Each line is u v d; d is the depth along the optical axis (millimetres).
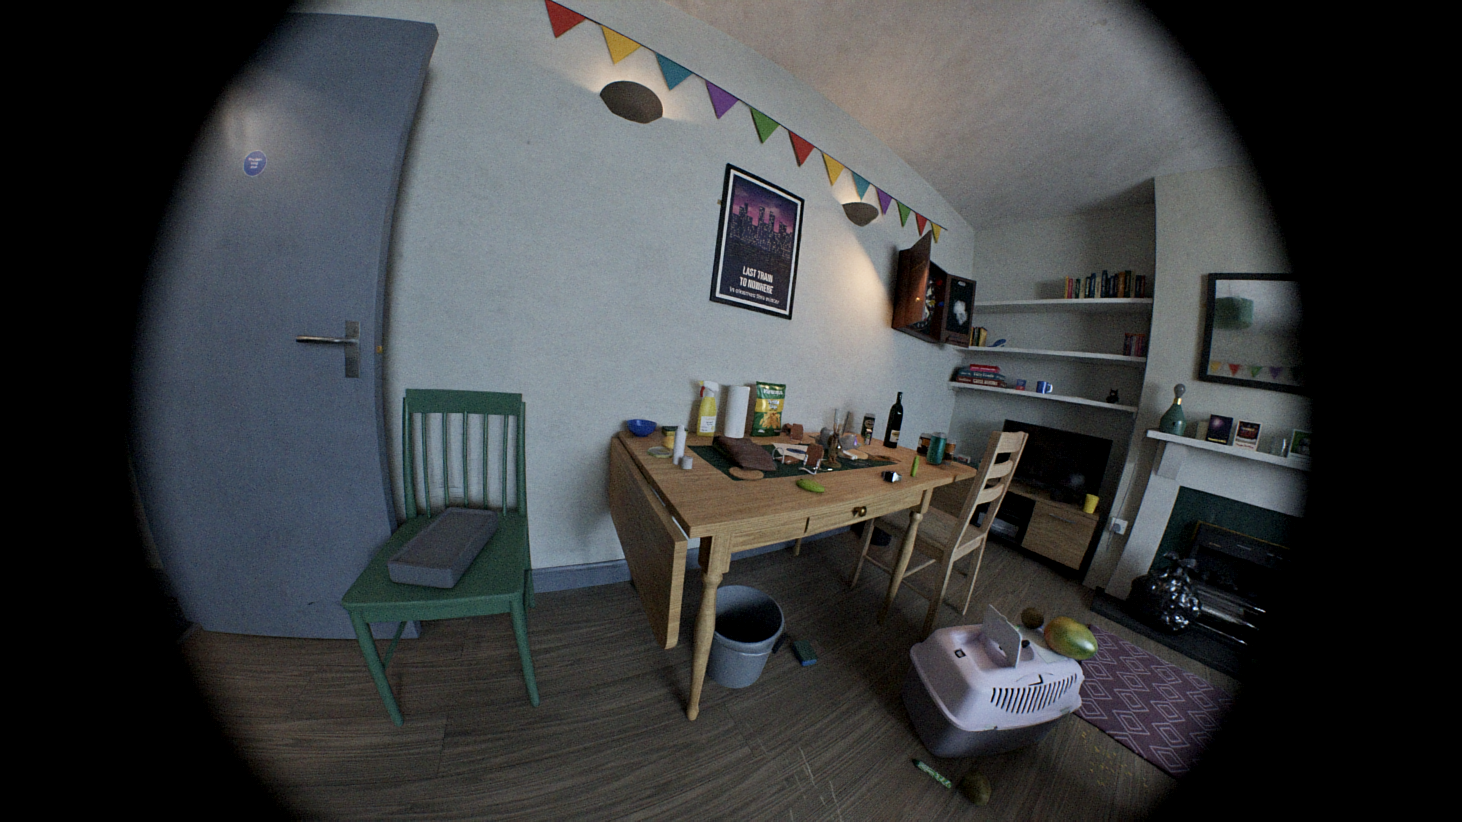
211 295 391
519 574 698
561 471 1151
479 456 999
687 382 1328
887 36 922
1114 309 1430
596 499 1237
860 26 907
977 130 1284
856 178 1537
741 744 694
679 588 561
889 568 1645
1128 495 1238
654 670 914
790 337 1537
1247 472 711
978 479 976
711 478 809
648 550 693
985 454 960
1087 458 1534
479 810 414
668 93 1023
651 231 1129
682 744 680
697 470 858
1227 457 798
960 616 1229
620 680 855
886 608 1183
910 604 1331
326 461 613
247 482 502
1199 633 770
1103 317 1541
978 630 767
